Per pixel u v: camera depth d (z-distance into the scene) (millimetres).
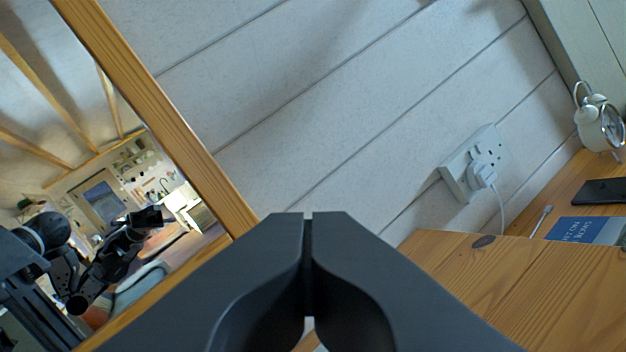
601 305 400
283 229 96
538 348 400
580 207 779
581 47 930
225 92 660
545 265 491
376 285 76
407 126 790
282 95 697
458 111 839
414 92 800
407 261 83
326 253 86
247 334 78
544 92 936
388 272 79
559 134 946
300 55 713
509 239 577
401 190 776
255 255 86
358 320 79
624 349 355
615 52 975
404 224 775
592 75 939
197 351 62
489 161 819
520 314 450
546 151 927
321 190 715
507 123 888
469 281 550
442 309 69
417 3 815
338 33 744
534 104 922
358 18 761
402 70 792
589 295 418
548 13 895
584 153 932
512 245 561
